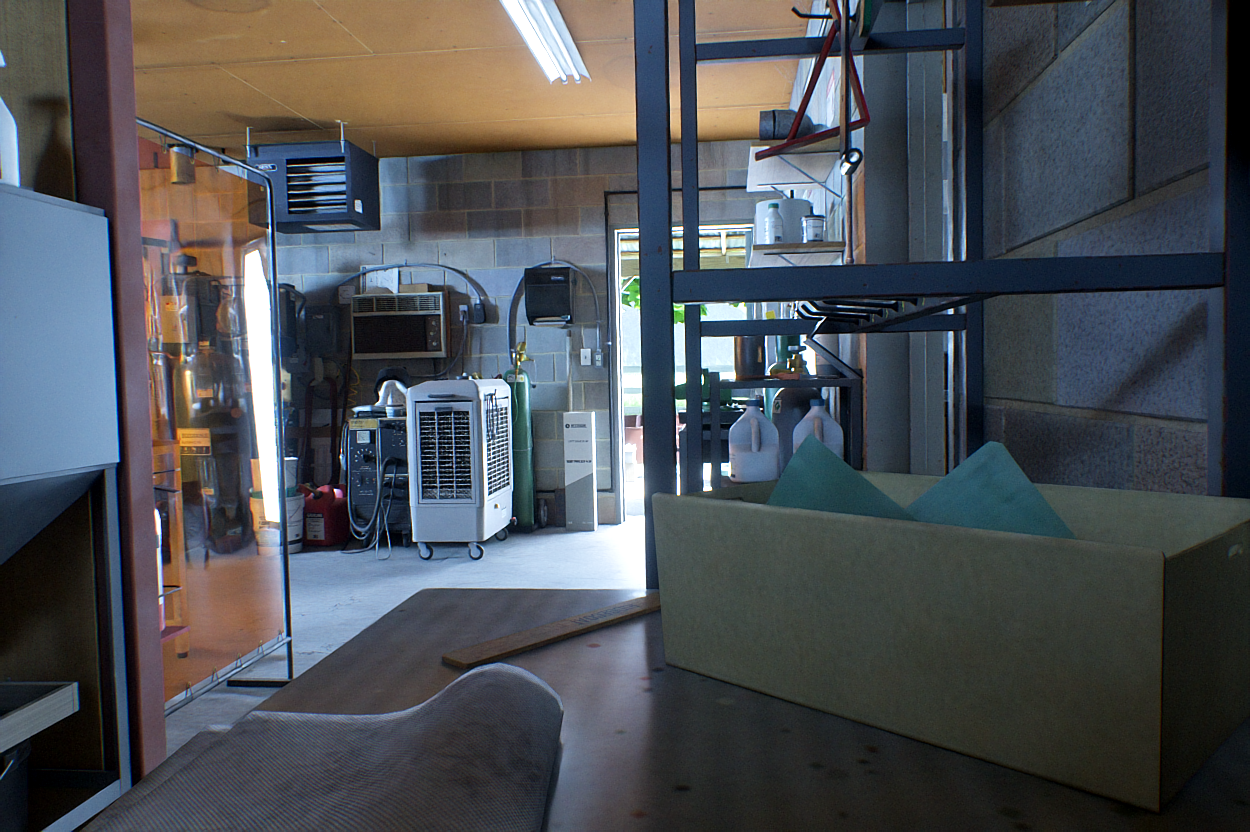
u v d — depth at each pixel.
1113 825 0.319
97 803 1.917
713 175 6.198
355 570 5.043
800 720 0.420
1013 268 0.665
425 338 6.405
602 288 6.323
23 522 1.851
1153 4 0.813
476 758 0.333
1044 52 1.094
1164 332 0.803
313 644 3.651
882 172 2.484
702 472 1.415
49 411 1.778
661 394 0.699
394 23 4.004
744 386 2.669
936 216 2.474
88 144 1.973
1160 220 0.808
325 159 5.977
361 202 5.713
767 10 3.950
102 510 1.995
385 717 0.414
